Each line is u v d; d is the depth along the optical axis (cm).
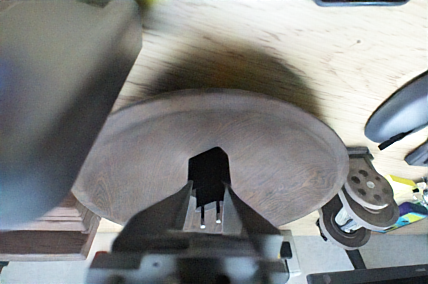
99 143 12.5
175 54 15.4
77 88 6.7
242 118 18.0
